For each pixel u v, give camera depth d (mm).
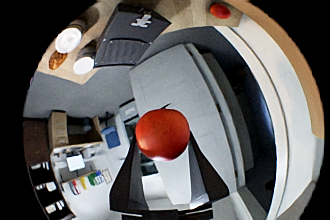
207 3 84
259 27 89
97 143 2213
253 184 1779
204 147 1211
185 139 106
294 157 164
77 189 1366
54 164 1056
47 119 941
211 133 1171
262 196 1215
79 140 2122
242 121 1382
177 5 100
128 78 1669
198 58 1187
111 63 145
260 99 2169
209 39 1117
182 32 928
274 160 2005
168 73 1269
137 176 114
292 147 179
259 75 258
